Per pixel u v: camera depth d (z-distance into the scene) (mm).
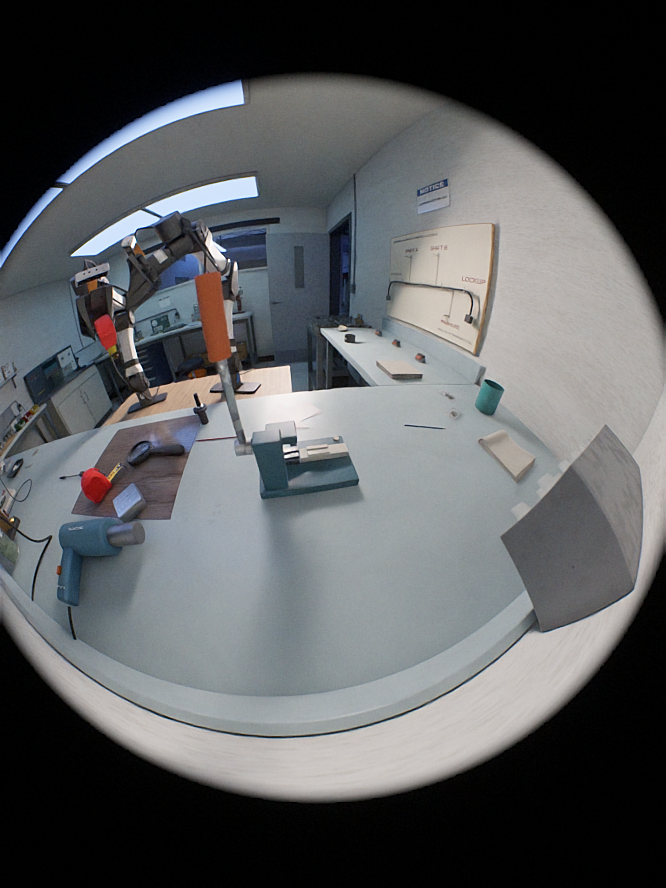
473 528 273
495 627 117
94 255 919
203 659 134
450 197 385
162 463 392
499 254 371
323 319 1718
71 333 1469
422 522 296
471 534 266
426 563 243
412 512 312
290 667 144
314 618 197
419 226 684
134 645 113
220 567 243
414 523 296
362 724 50
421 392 631
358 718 56
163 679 89
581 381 250
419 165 358
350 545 276
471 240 440
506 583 184
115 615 137
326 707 79
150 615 161
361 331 1321
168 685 78
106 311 286
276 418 514
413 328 1094
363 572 243
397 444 440
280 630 183
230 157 480
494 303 508
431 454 414
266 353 3300
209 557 252
